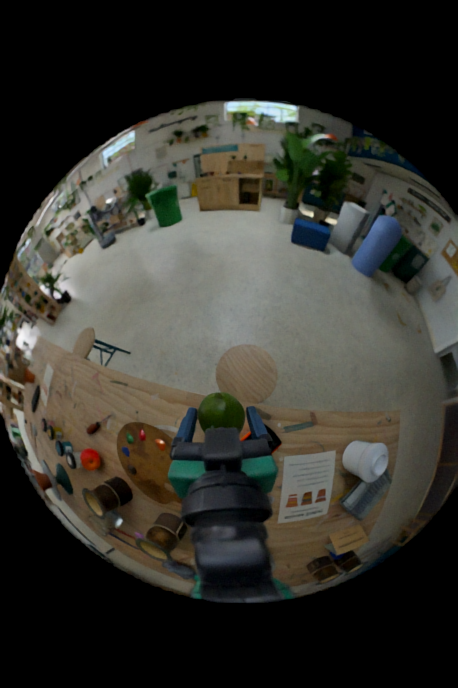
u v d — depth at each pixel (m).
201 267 1.599
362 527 0.155
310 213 2.715
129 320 1.308
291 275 1.566
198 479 0.065
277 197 3.293
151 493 0.227
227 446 0.081
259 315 1.331
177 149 1.504
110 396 0.321
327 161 1.002
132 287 1.506
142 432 0.288
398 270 1.726
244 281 1.500
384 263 1.694
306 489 0.249
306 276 1.575
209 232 1.993
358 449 0.241
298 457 0.283
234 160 1.504
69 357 0.358
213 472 0.070
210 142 1.465
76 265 2.150
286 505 0.233
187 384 1.083
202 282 1.493
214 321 1.299
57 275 1.084
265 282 1.501
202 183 1.824
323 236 1.624
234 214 2.368
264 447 0.099
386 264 1.681
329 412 0.324
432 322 1.292
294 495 0.244
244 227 2.069
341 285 1.559
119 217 2.066
